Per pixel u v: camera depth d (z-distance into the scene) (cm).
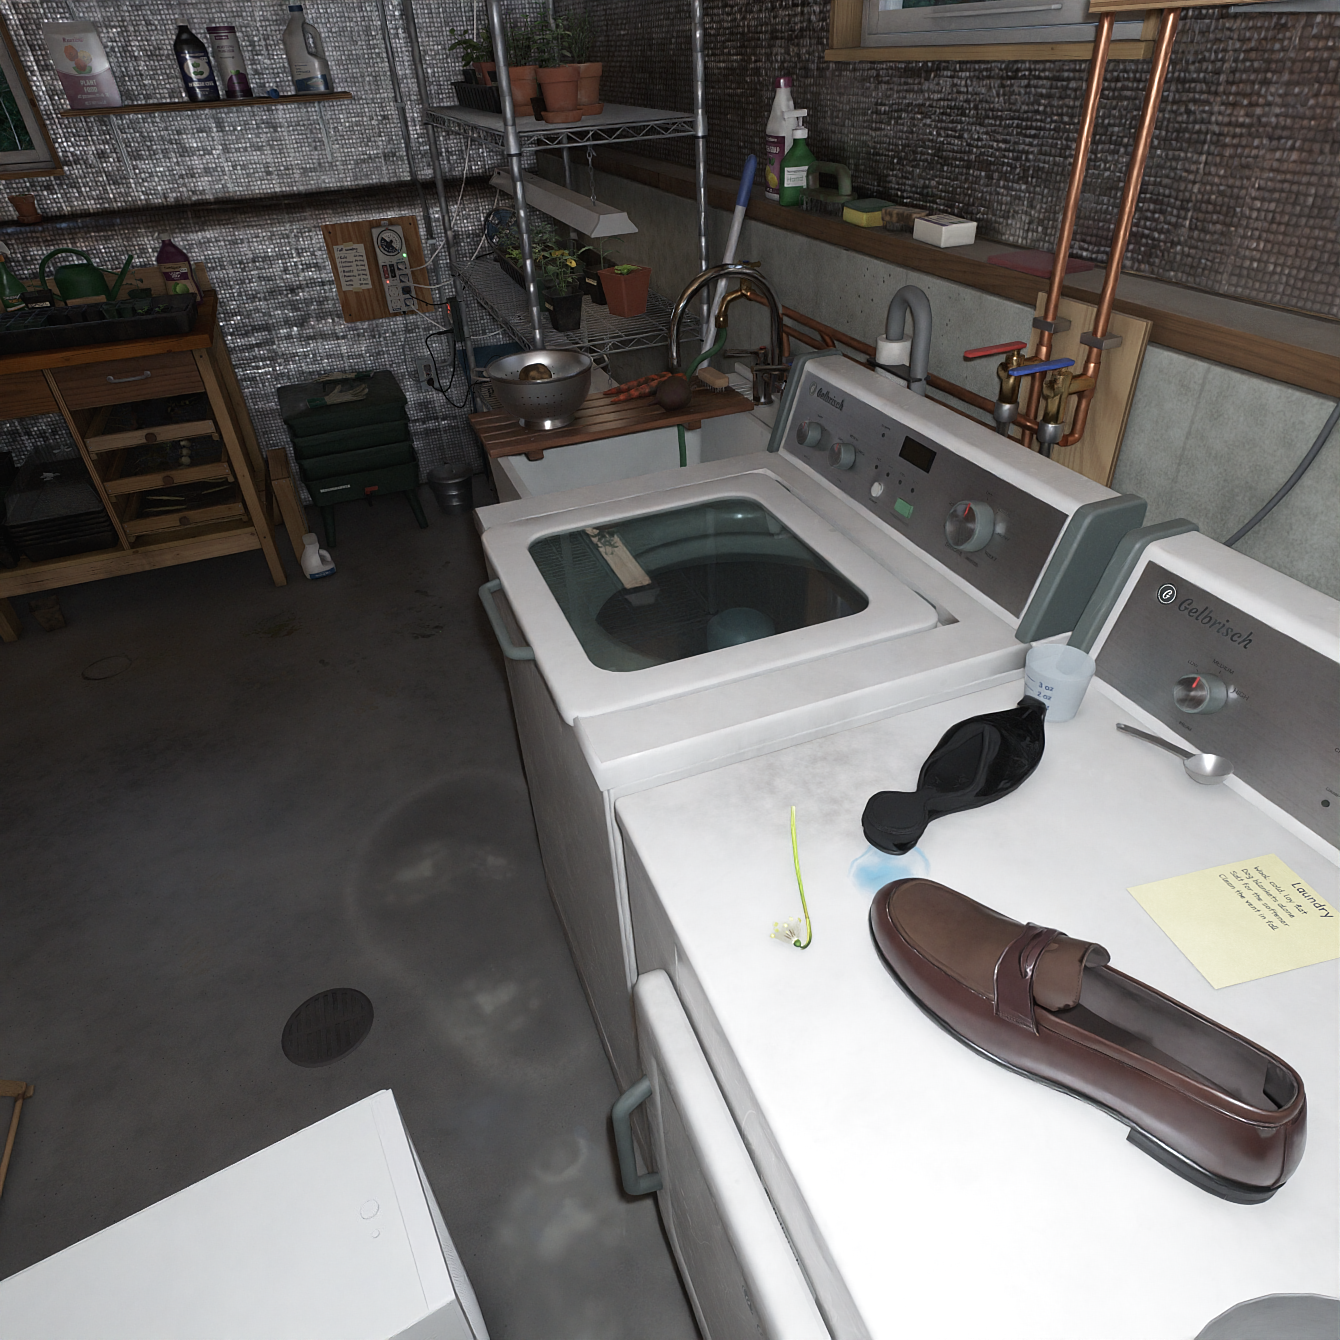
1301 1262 52.2
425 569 322.3
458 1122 155.6
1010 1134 58.8
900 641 106.0
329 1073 164.4
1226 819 80.3
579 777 107.3
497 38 179.4
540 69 196.3
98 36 279.2
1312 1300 37.0
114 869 209.2
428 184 337.2
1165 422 109.9
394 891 199.1
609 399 194.8
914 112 155.5
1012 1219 54.7
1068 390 113.8
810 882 76.8
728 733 94.5
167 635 293.9
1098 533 98.3
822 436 143.2
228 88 294.7
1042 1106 60.2
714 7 212.1
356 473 326.9
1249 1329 38.6
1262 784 80.9
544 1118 155.3
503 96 185.1
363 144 327.1
